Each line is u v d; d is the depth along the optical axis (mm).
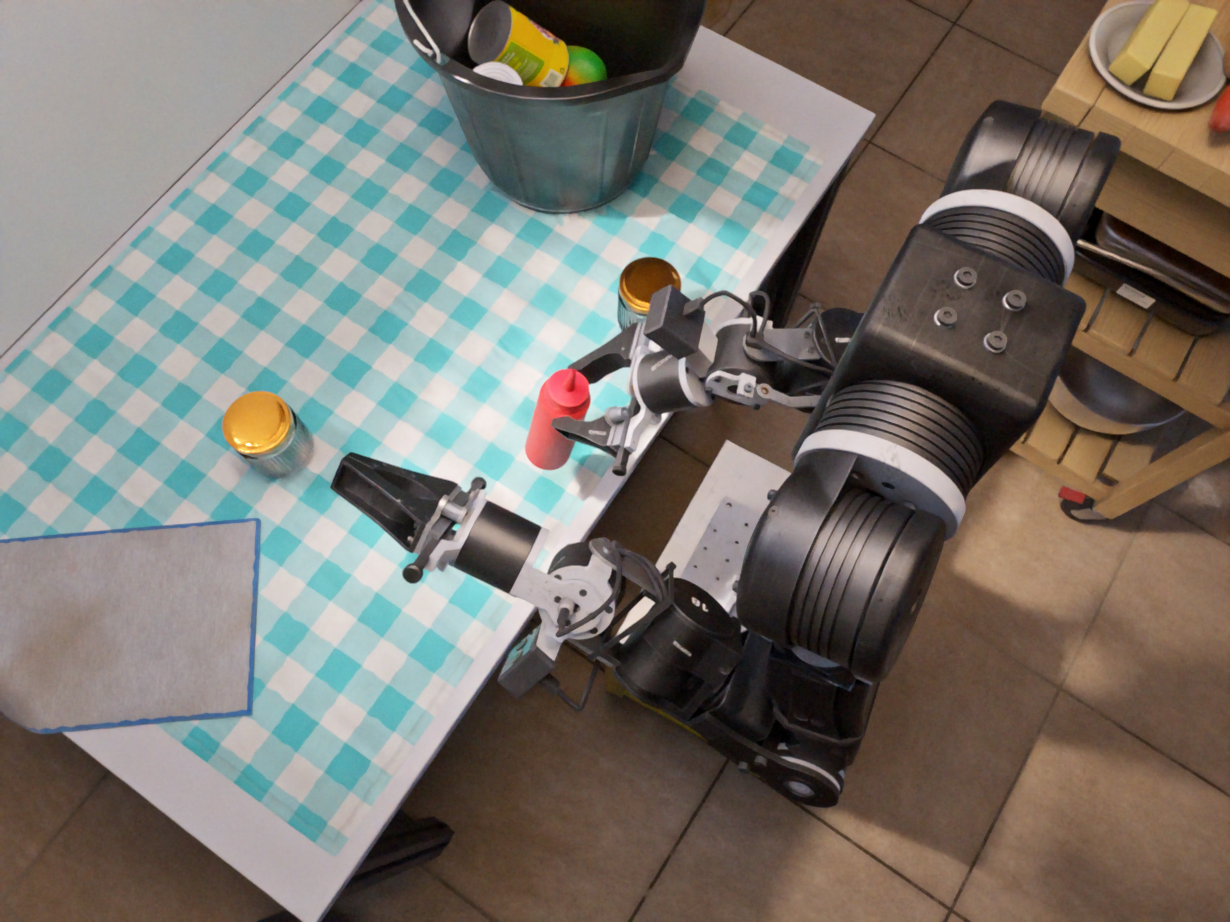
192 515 983
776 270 1530
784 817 1555
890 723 1614
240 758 897
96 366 1042
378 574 965
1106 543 1741
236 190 1131
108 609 942
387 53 1213
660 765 1580
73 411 1022
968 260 501
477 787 1560
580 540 985
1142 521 1758
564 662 1638
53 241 1023
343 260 1099
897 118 2088
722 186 1150
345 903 1492
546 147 968
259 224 1114
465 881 1508
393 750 903
